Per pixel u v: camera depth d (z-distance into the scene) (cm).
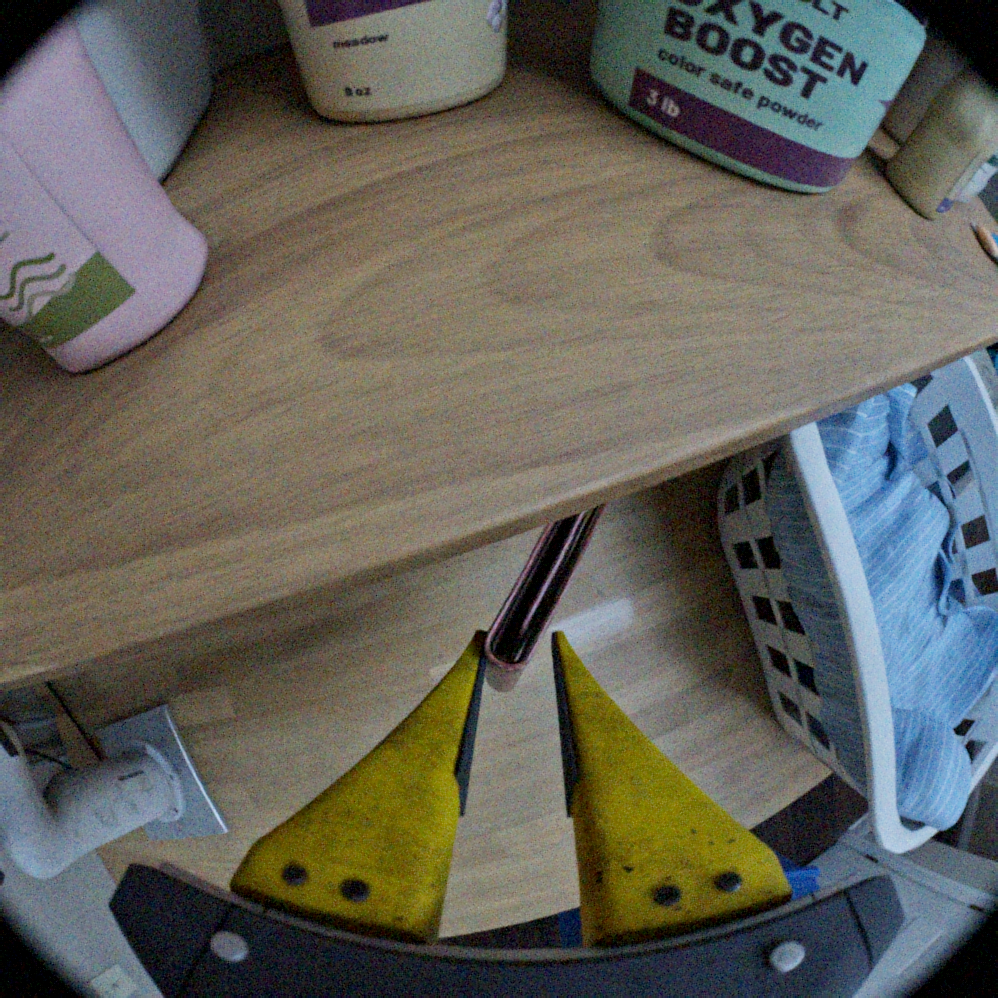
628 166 12.0
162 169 11.7
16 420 10.4
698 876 5.2
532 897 40.1
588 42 15.0
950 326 11.2
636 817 7.0
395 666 46.7
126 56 5.3
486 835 42.3
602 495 10.6
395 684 46.3
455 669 13.9
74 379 10.6
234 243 11.4
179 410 10.2
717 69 8.0
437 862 6.3
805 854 118.5
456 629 47.6
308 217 11.5
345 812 7.2
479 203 11.5
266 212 11.7
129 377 10.5
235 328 10.7
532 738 45.0
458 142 12.3
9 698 36.2
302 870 5.3
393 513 9.6
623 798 7.7
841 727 27.5
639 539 49.5
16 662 8.4
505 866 41.3
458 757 9.6
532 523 11.0
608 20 9.0
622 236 11.2
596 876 5.8
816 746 33.6
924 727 23.1
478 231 11.2
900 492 37.7
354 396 10.1
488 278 10.8
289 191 11.9
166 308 10.1
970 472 60.4
